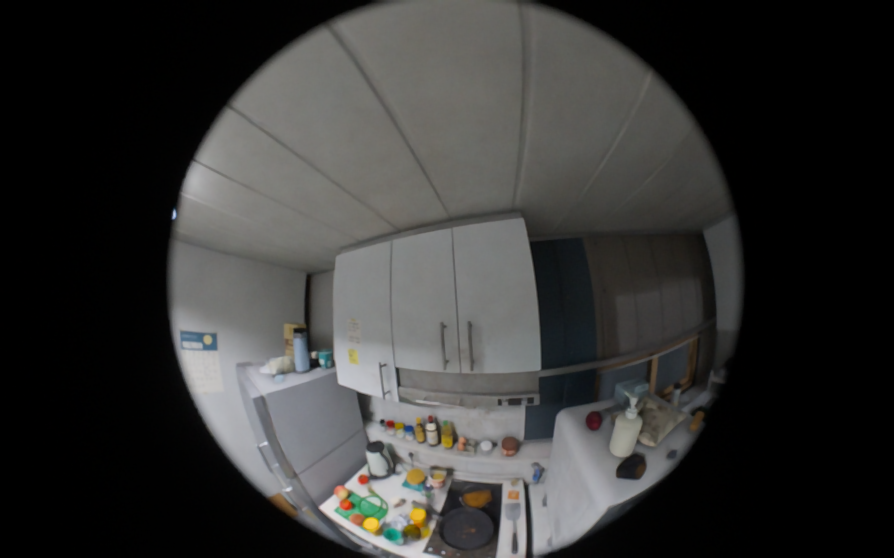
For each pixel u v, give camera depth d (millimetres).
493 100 187
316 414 497
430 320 566
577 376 647
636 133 161
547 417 644
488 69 132
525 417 676
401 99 176
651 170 238
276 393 359
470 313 535
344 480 424
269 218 377
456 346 528
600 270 699
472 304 538
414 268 614
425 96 177
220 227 271
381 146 268
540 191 446
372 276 664
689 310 447
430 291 583
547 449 546
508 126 240
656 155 183
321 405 544
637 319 592
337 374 648
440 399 509
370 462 529
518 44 83
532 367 454
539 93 160
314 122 164
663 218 457
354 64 94
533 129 239
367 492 377
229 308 478
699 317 395
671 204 336
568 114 187
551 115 199
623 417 218
